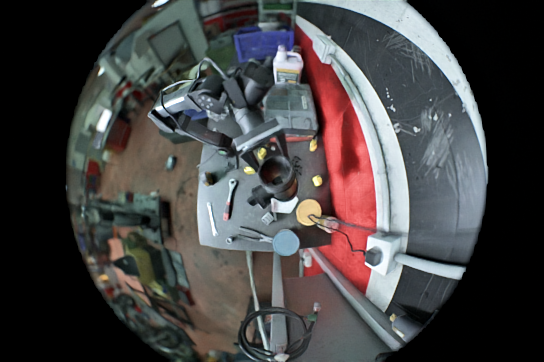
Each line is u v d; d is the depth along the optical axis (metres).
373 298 0.144
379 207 0.237
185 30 0.813
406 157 0.151
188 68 1.756
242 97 0.190
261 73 0.169
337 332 0.096
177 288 0.927
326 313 0.185
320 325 0.141
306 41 0.560
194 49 1.430
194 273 1.125
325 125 0.577
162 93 0.203
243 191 0.564
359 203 0.331
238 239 0.512
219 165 0.590
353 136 0.352
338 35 0.234
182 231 1.269
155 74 1.098
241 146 0.235
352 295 0.207
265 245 0.509
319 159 0.602
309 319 0.139
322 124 0.615
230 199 0.543
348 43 0.212
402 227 0.148
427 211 0.090
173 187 1.403
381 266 0.147
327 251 0.543
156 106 0.192
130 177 1.411
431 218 0.077
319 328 0.130
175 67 1.666
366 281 0.207
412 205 0.131
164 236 1.115
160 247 1.165
